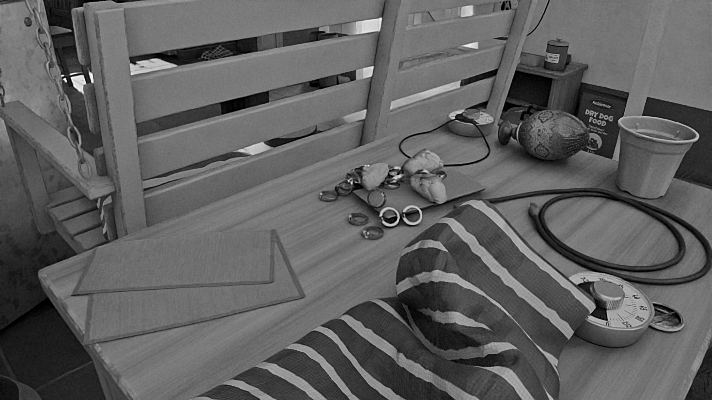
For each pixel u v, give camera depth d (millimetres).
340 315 435
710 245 539
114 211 805
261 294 456
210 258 502
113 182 757
